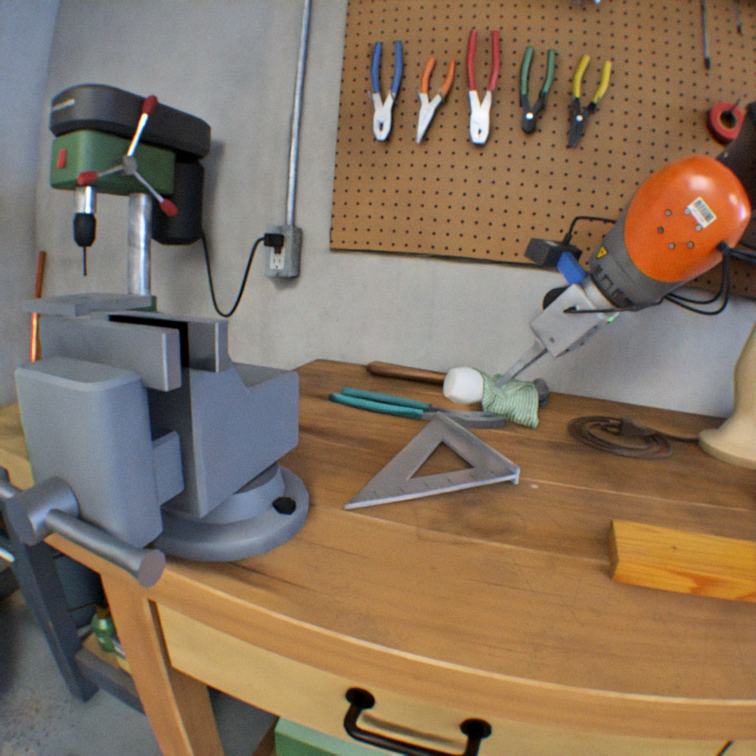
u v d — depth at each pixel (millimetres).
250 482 336
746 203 365
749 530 348
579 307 524
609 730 202
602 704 199
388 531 355
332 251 898
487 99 693
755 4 491
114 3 917
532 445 551
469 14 677
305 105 840
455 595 283
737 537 338
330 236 867
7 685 859
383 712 316
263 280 962
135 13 905
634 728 197
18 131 1026
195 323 246
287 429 380
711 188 369
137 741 827
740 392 519
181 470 276
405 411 621
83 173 547
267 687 354
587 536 353
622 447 551
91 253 1117
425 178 784
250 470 330
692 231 396
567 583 294
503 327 828
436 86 733
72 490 207
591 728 205
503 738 287
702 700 181
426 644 239
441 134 754
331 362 921
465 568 312
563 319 547
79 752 749
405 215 812
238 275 979
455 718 295
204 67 886
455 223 787
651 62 601
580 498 419
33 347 1178
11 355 1179
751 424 511
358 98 782
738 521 366
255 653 344
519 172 730
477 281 823
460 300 842
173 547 294
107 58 963
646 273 454
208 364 249
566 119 679
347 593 280
